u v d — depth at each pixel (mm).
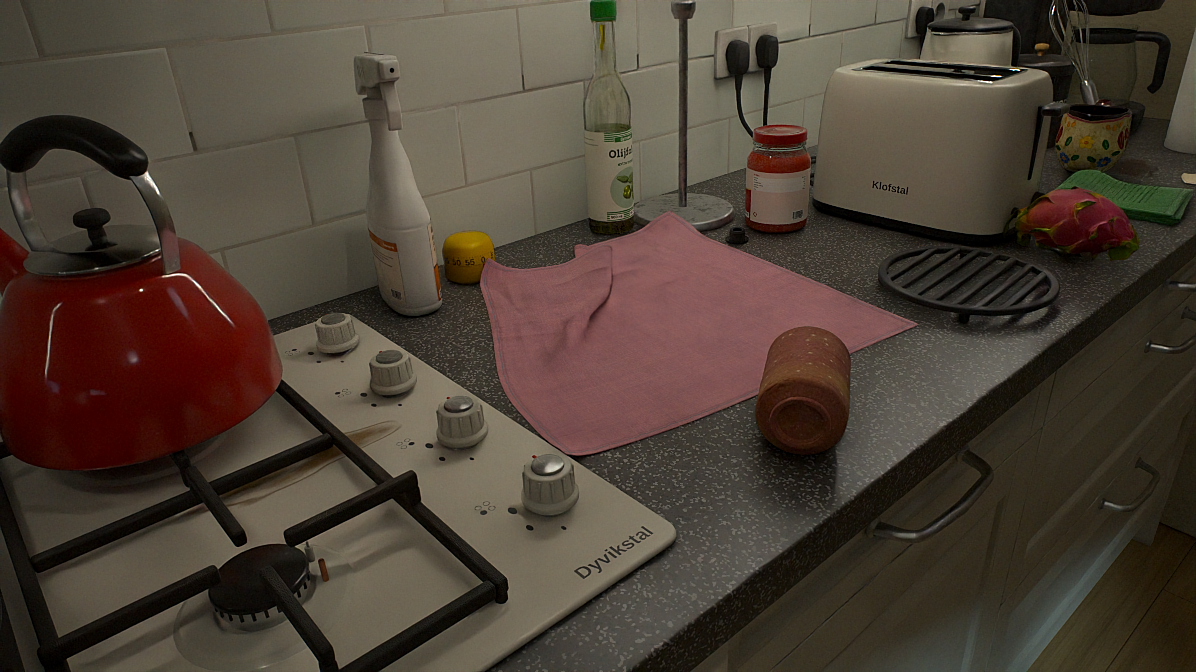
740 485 595
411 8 892
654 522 553
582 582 505
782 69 1349
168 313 566
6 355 549
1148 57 1595
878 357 758
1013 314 800
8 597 516
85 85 717
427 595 501
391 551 538
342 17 846
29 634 487
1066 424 1033
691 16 1027
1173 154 1319
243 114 812
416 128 941
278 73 821
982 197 967
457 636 471
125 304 552
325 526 509
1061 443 1066
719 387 719
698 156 1279
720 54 1226
